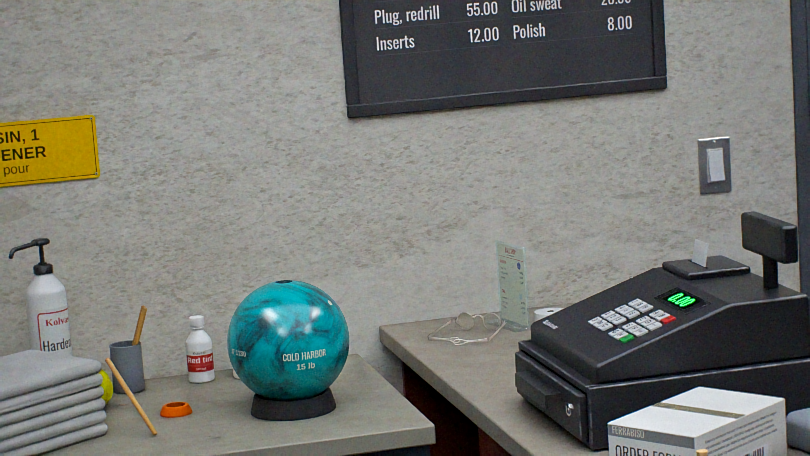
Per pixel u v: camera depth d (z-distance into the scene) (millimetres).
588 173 4116
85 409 3503
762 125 4193
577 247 4133
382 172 4011
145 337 3944
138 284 3925
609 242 4149
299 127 3957
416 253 4052
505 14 4018
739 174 4196
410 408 3583
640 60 4100
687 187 4172
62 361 3536
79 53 3833
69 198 3869
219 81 3906
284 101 3942
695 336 3081
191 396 3777
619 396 3052
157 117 3887
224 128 3921
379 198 4017
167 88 3883
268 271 3984
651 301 3239
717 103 4162
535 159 4084
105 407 3738
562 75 4065
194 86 3895
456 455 4103
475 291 4094
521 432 3193
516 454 3159
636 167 4139
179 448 3424
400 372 4080
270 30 3915
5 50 3800
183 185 3918
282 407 3557
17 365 3528
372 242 4027
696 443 2780
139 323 3830
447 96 4008
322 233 3999
